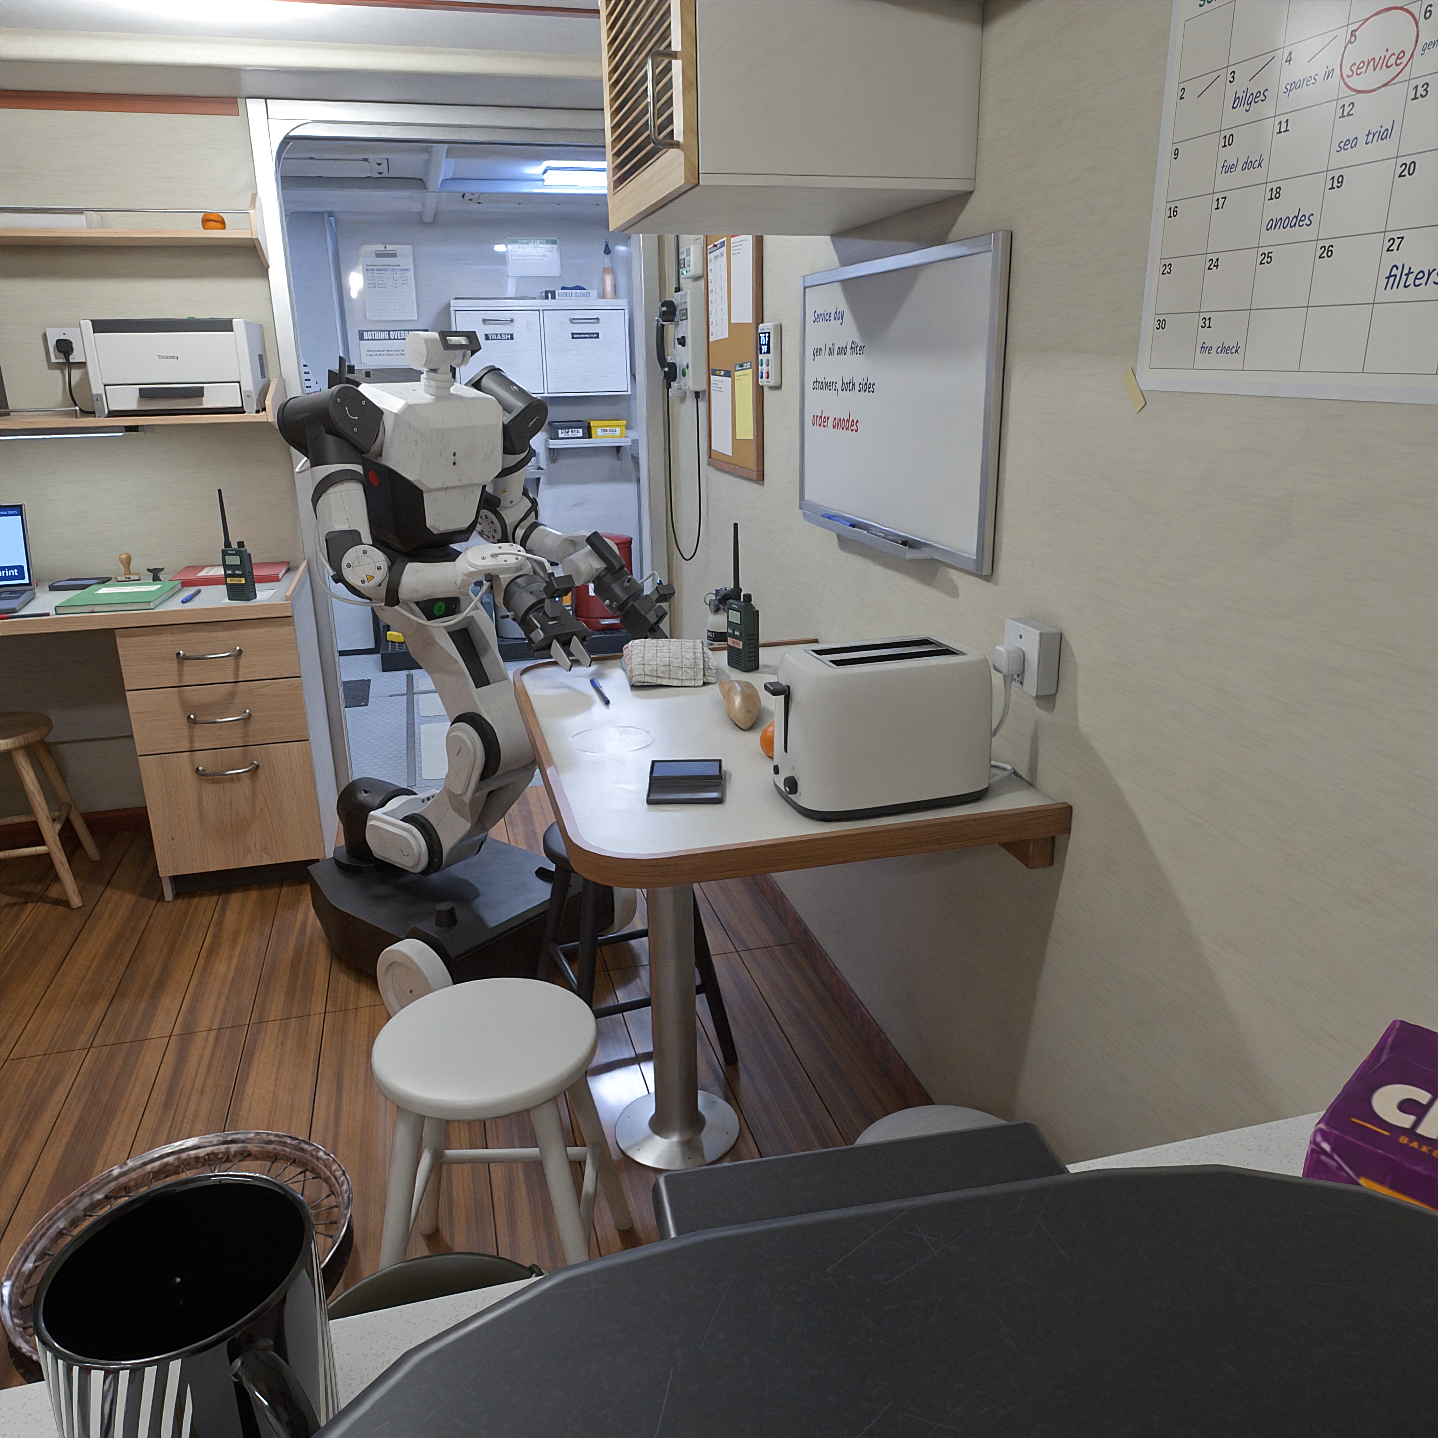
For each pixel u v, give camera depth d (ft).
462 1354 0.390
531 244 16.901
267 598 9.075
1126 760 4.227
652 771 5.115
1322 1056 3.395
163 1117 6.660
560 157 11.829
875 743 4.484
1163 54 3.662
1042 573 4.678
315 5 7.008
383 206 15.232
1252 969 3.660
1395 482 2.950
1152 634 4.003
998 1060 5.487
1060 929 4.806
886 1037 6.911
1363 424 3.031
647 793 4.824
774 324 7.567
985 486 4.957
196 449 10.050
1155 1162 1.800
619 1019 7.565
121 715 10.440
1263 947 3.600
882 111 4.722
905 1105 6.639
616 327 16.847
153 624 8.639
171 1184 1.297
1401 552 2.952
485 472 7.273
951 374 5.202
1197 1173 0.470
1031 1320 0.400
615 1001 7.780
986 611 5.178
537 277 17.066
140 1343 1.305
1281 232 3.242
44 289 9.409
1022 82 4.478
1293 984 3.486
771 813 4.663
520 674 6.754
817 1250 0.433
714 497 9.727
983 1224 0.444
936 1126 4.510
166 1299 1.321
